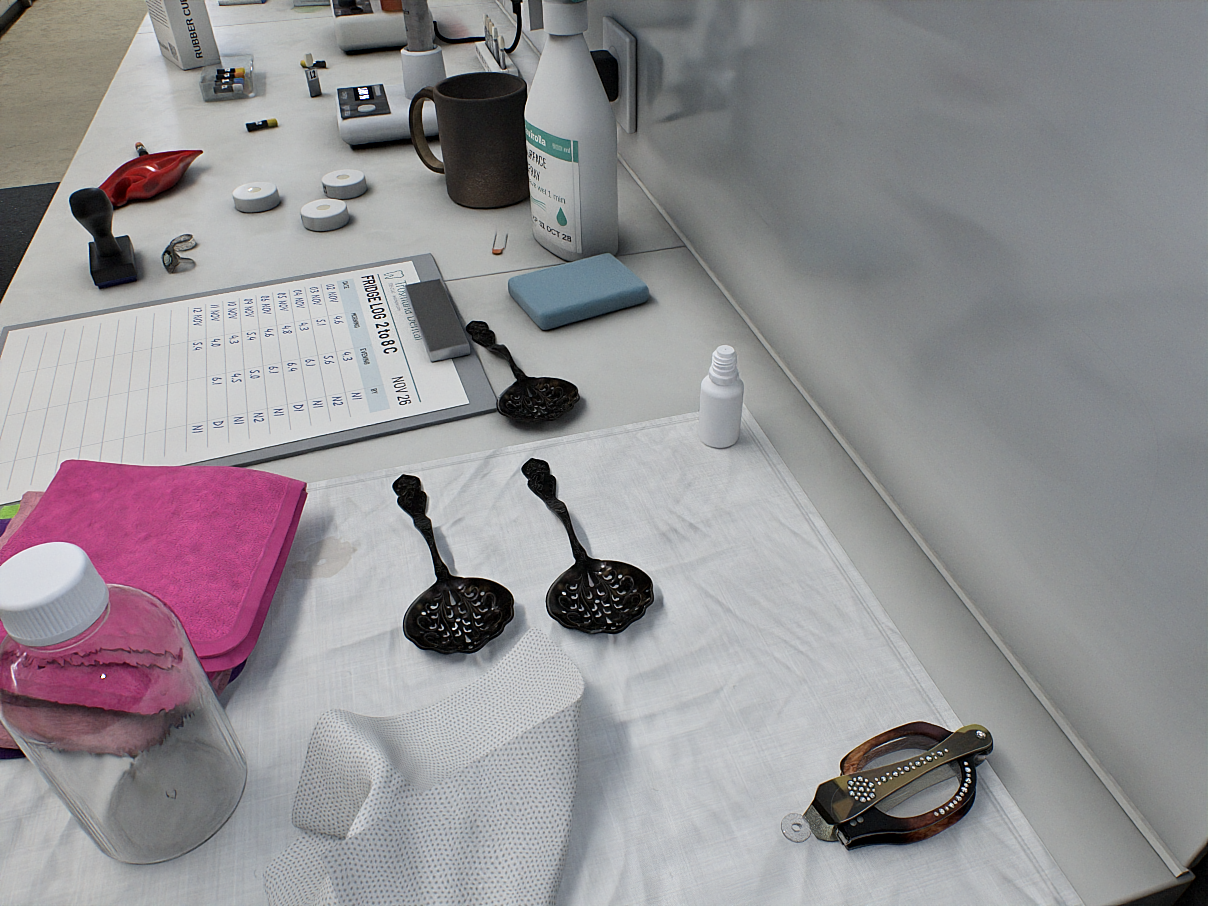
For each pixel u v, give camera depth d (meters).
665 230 0.769
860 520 0.487
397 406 0.570
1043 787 0.364
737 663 0.414
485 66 1.124
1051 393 0.357
